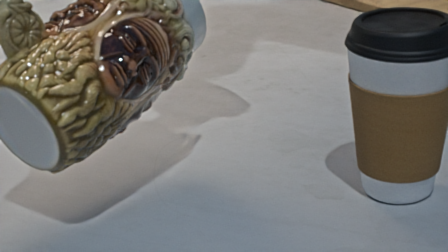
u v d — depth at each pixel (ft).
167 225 1.791
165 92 2.424
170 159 2.057
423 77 1.681
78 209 1.862
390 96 1.700
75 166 2.044
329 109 2.277
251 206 1.847
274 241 1.720
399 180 1.783
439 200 1.833
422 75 1.678
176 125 2.226
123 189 1.935
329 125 2.190
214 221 1.798
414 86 1.687
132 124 2.243
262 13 3.025
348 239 1.714
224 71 2.548
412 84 1.685
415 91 1.692
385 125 1.734
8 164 2.065
